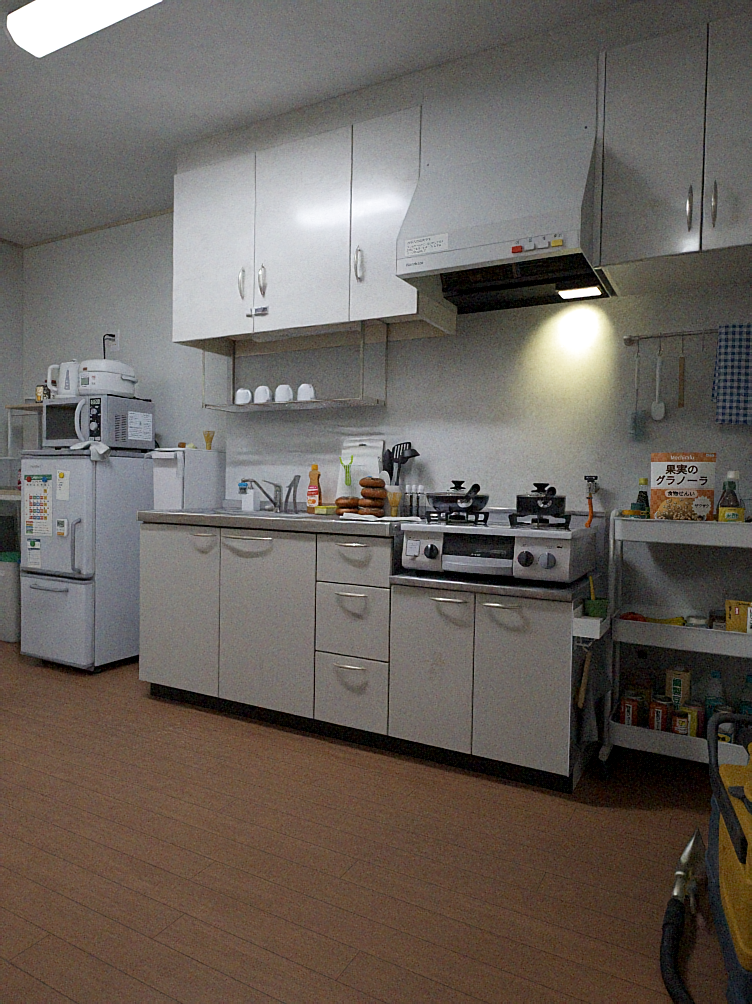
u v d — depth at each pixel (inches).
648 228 76.70
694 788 80.42
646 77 76.52
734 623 75.38
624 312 91.82
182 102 99.92
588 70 79.53
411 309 91.45
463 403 103.45
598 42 79.74
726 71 72.61
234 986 47.52
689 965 50.47
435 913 56.04
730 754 74.29
